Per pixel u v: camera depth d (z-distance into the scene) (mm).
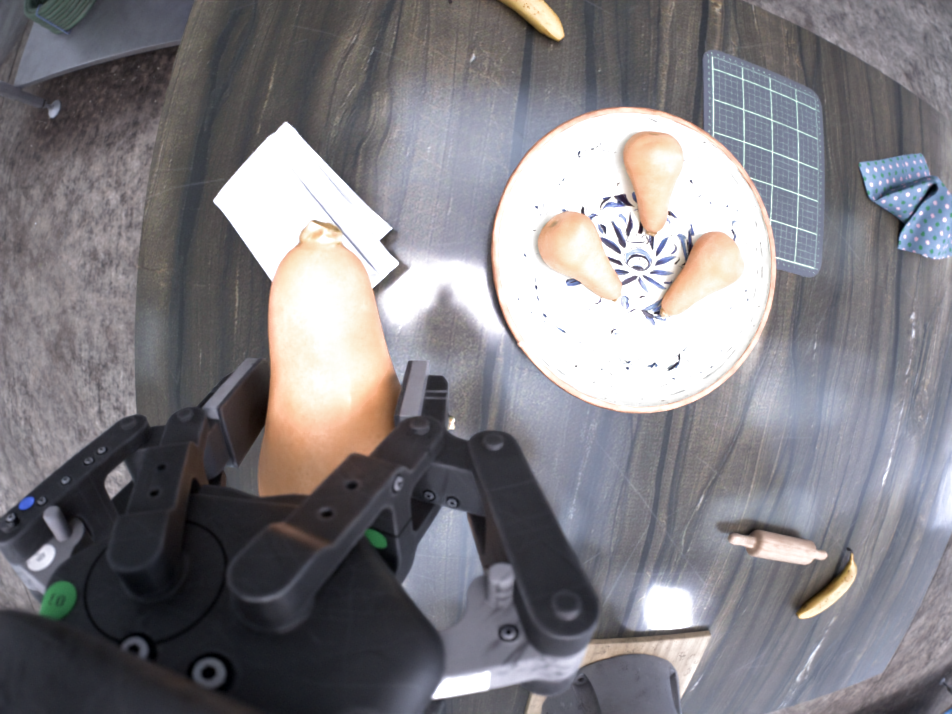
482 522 111
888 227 526
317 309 122
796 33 479
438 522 571
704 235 467
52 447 1340
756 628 621
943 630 1682
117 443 99
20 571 64
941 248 474
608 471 566
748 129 503
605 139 468
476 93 495
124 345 1292
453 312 533
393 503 92
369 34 479
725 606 609
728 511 582
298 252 123
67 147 1174
